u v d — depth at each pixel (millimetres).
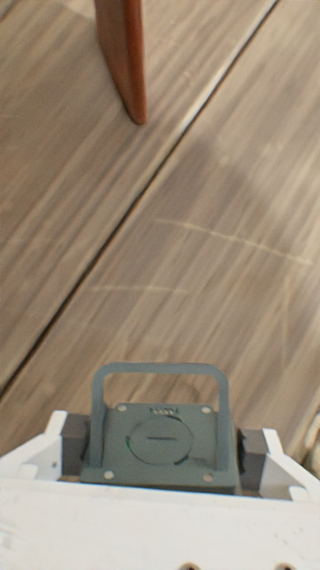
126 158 292
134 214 283
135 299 269
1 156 290
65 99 303
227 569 111
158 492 133
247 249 279
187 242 279
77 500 126
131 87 265
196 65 312
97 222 281
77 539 115
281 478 161
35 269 272
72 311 266
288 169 294
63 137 295
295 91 309
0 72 307
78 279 273
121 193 286
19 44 313
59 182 287
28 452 154
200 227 282
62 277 271
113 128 298
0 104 300
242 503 132
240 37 320
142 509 126
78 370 257
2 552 109
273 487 165
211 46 317
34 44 314
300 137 300
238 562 113
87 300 268
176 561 112
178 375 258
